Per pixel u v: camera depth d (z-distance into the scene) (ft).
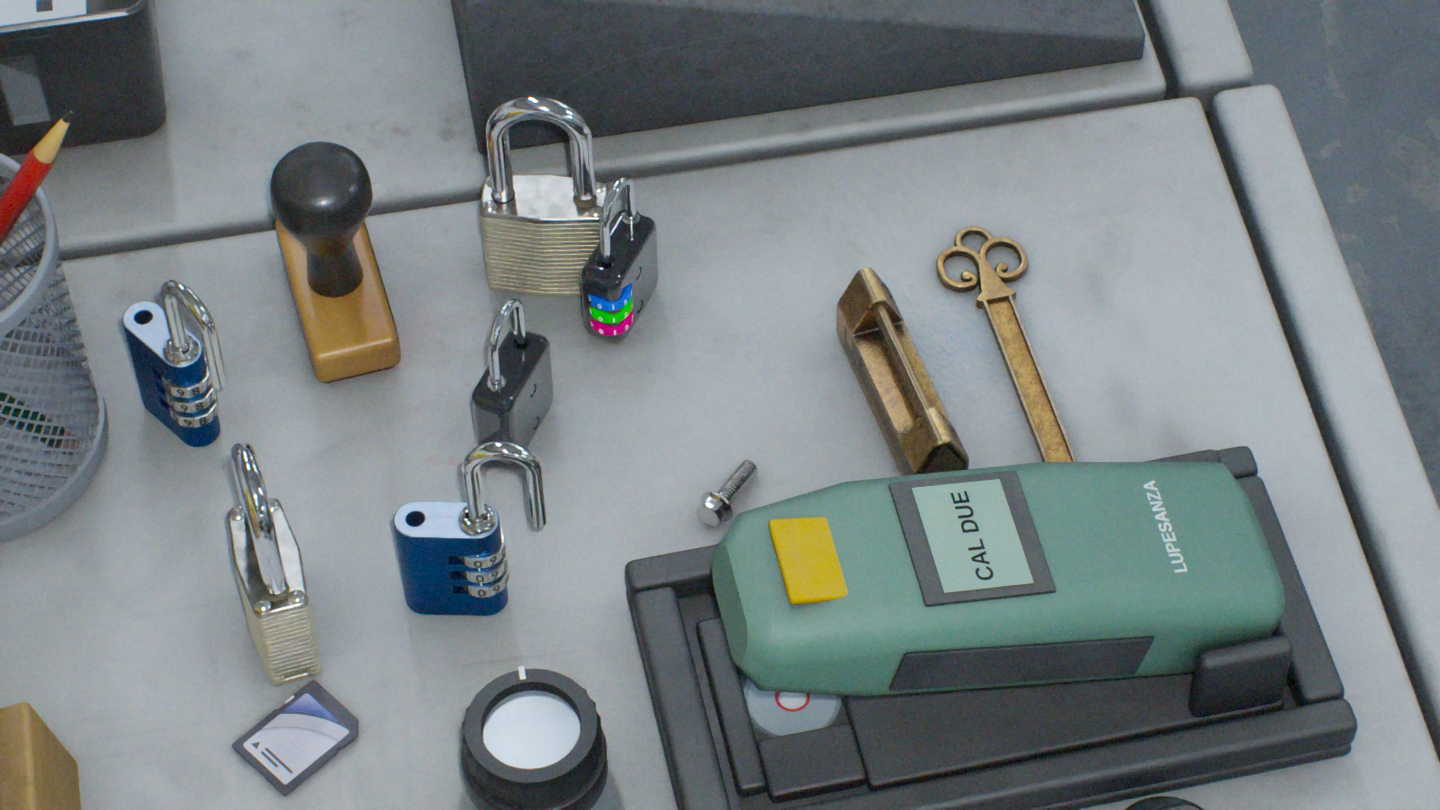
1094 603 2.960
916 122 3.613
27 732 3.012
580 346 3.425
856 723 3.098
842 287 3.470
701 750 3.058
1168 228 3.515
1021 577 2.952
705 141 3.593
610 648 3.203
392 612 3.230
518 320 3.245
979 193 3.546
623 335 3.406
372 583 3.250
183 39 3.689
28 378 3.393
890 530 2.970
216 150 3.590
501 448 3.024
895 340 3.313
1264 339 3.424
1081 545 2.988
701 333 3.434
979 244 3.503
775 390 3.389
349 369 3.373
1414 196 7.815
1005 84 3.640
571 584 3.248
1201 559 3.023
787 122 3.609
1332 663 3.112
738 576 2.956
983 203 3.537
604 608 3.231
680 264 3.490
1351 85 8.027
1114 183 3.553
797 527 2.961
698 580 3.181
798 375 3.401
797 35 3.517
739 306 3.455
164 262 3.497
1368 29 8.138
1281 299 3.482
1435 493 7.300
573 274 3.434
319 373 3.367
